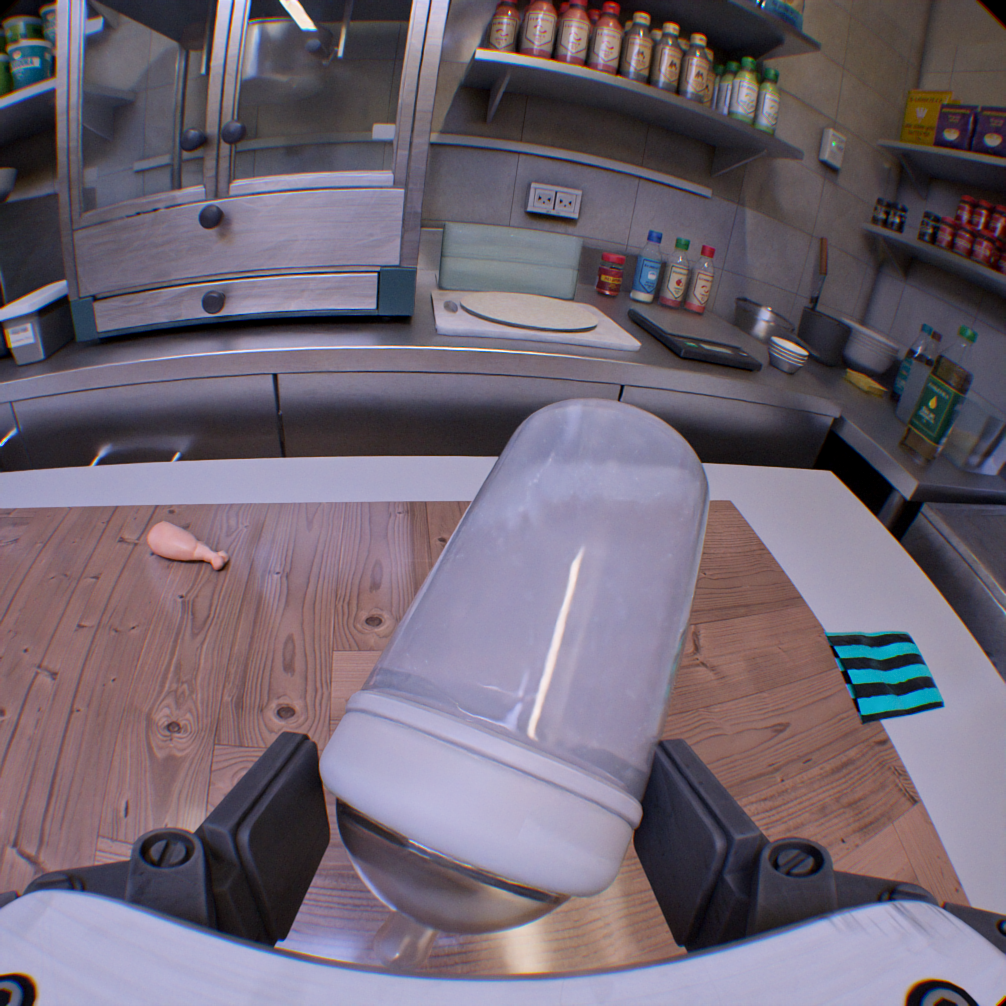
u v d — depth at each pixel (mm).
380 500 490
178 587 356
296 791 76
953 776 255
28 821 160
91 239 425
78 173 357
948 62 513
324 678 318
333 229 523
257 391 563
